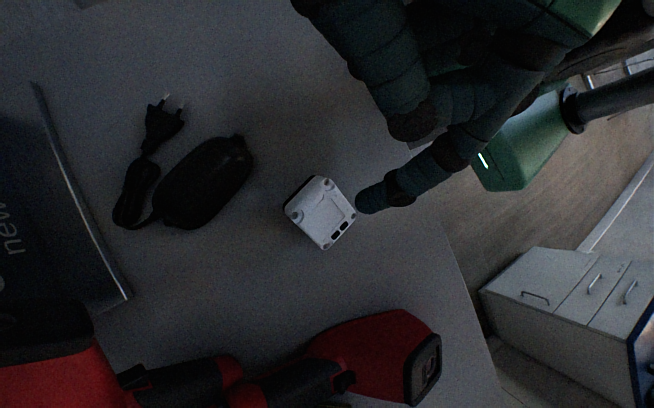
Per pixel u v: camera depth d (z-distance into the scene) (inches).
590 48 6.94
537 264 45.66
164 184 6.97
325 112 9.43
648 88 8.98
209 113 8.46
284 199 8.99
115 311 7.57
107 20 7.66
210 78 8.49
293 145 9.11
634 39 6.25
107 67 7.67
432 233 10.38
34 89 6.78
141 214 7.88
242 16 8.79
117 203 7.35
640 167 74.18
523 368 40.94
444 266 10.49
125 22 7.81
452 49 3.40
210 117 8.47
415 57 2.35
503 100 2.58
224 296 8.42
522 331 41.65
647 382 22.99
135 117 7.89
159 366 7.83
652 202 56.48
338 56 9.62
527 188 55.99
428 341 7.64
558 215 58.88
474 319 10.85
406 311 9.65
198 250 8.27
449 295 10.53
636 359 22.14
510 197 54.44
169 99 8.16
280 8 9.13
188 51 8.32
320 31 3.35
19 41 6.90
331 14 1.98
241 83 8.74
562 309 33.02
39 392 2.93
